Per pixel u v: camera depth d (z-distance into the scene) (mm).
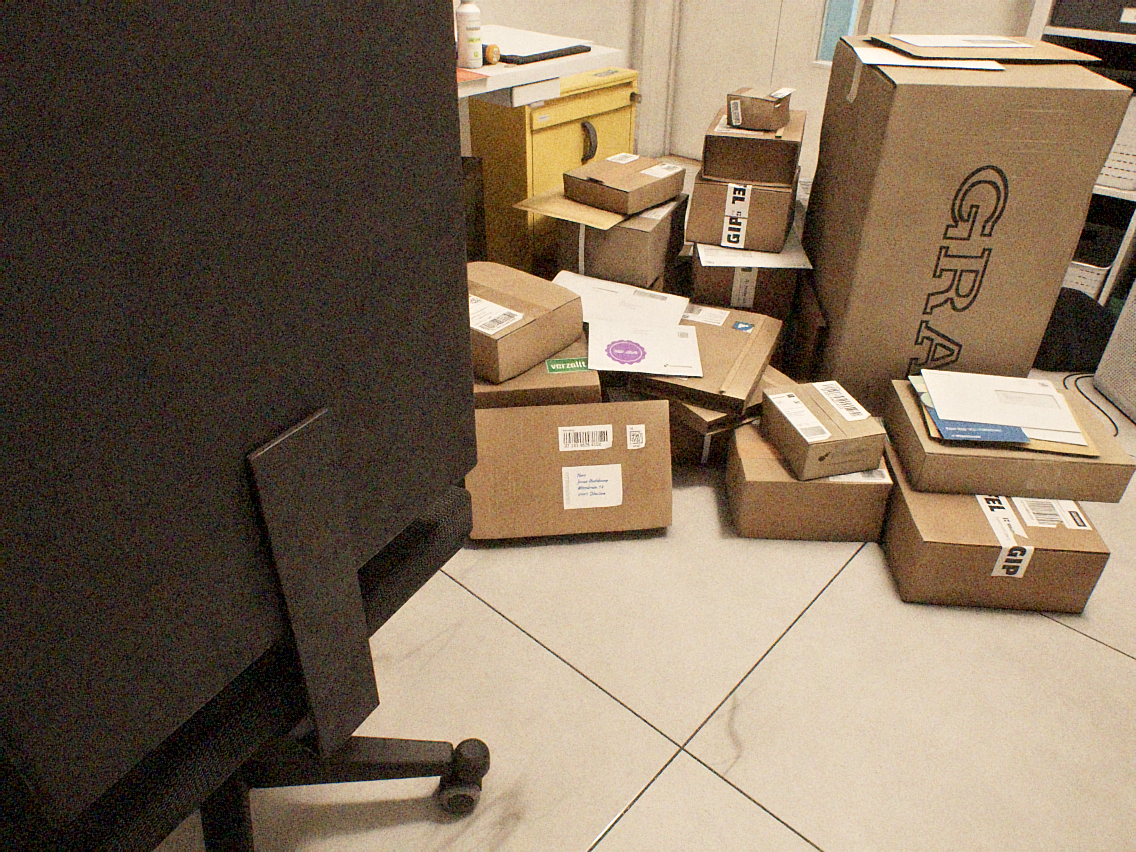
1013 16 2380
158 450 464
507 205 2039
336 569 633
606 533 1481
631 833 1016
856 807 1048
